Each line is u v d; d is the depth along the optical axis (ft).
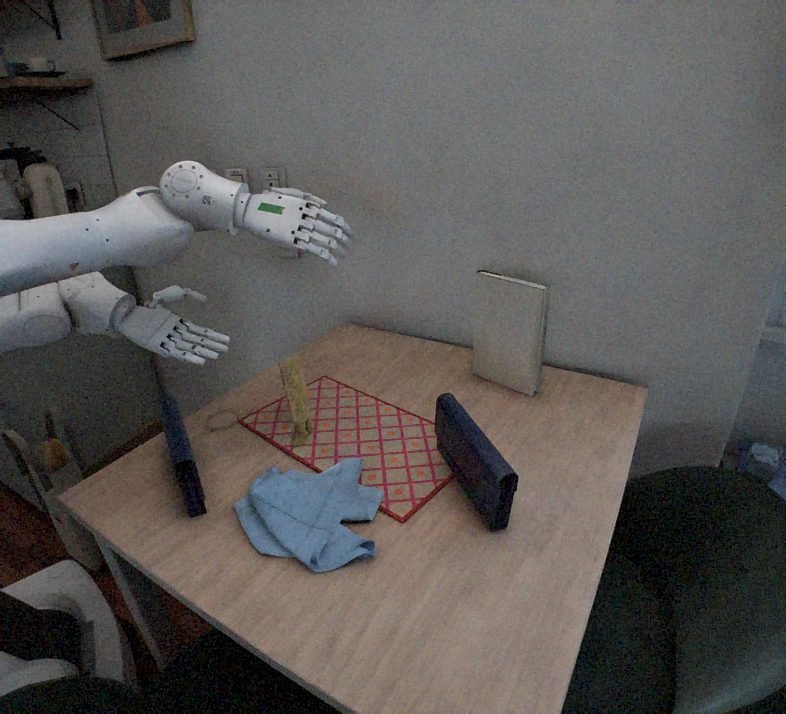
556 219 3.113
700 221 2.695
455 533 2.083
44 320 2.404
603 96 2.687
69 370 5.082
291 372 2.571
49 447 4.040
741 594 2.062
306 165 3.864
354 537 2.006
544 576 1.847
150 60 4.214
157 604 2.714
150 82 4.319
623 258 3.000
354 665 1.548
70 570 3.303
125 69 4.411
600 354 3.319
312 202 2.401
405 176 3.502
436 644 1.610
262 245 4.426
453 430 2.281
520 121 2.973
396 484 2.368
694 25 2.340
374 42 3.199
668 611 2.616
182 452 2.093
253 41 3.634
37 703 1.847
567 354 3.439
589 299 3.211
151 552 1.996
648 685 2.230
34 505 5.617
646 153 2.698
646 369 3.197
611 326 3.207
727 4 2.246
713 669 1.967
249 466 2.533
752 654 1.757
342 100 3.490
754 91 2.329
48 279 1.808
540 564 1.902
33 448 4.476
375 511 2.208
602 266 3.085
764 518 2.134
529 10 2.681
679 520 2.661
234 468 2.519
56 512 4.435
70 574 3.271
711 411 3.078
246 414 2.987
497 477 1.931
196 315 5.301
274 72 3.659
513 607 1.729
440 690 1.460
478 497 2.128
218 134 4.170
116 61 4.428
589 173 2.900
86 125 4.979
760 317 2.723
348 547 1.970
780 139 2.353
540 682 1.464
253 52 3.674
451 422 2.296
